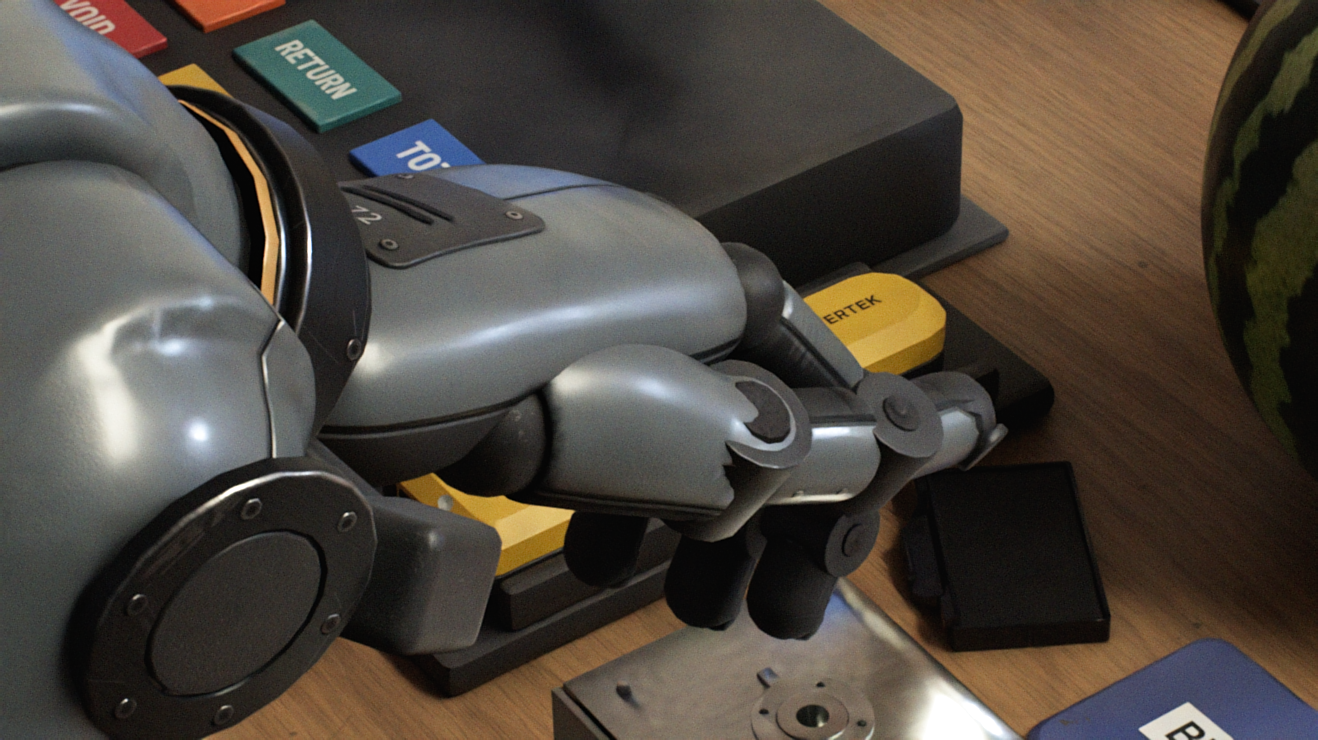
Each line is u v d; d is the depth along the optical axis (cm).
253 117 55.2
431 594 47.3
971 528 96.8
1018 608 94.3
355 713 92.7
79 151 47.7
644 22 108.6
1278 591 95.7
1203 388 102.5
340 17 109.1
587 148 103.4
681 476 60.3
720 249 62.5
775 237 103.0
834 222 104.2
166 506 44.3
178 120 52.3
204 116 55.0
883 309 99.4
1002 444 100.8
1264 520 98.0
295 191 54.5
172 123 52.0
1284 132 88.9
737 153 103.0
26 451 43.7
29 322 44.4
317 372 54.5
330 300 54.5
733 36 107.9
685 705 71.8
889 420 63.6
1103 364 103.5
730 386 61.3
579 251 60.0
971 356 102.0
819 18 108.5
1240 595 95.6
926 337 99.2
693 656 72.9
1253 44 91.8
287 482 44.3
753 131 103.9
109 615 43.6
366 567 46.5
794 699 71.6
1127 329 104.8
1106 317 105.2
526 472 59.0
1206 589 95.8
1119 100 114.1
